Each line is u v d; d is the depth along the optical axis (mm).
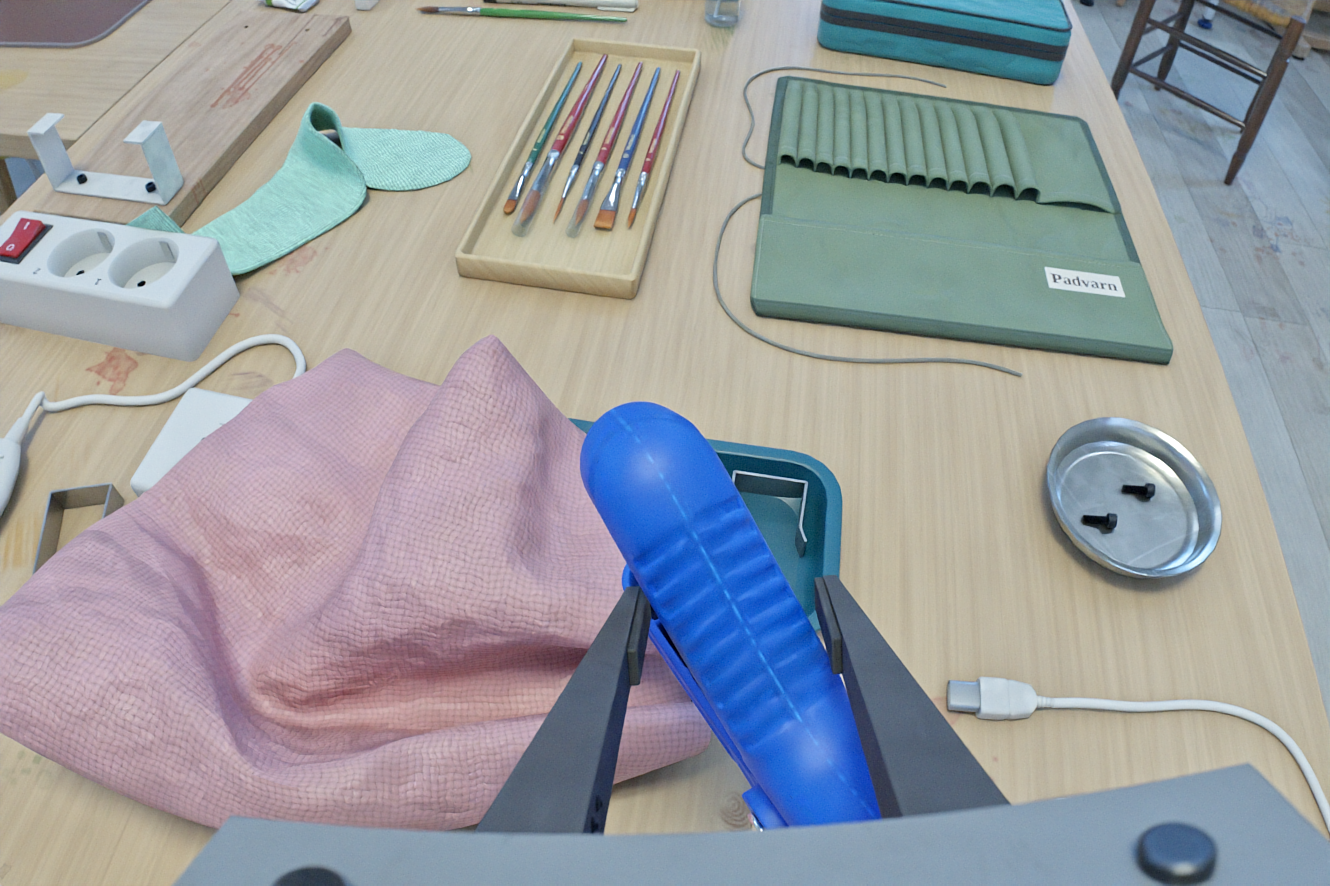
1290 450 1351
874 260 514
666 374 446
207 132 559
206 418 374
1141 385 454
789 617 177
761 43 707
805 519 382
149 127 478
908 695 133
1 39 689
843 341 469
